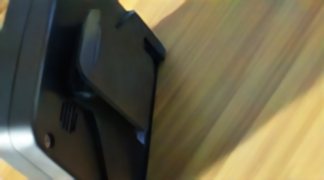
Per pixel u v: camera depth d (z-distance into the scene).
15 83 0.137
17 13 0.147
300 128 0.177
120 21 0.178
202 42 0.204
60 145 0.142
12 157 0.141
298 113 0.179
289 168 0.173
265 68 0.190
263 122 0.182
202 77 0.198
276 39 0.193
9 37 0.144
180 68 0.203
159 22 0.215
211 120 0.190
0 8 0.253
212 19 0.206
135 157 0.182
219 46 0.200
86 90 0.144
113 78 0.151
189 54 0.204
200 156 0.186
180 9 0.213
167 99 0.199
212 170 0.182
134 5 0.223
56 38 0.143
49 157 0.138
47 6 0.144
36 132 0.132
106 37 0.149
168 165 0.189
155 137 0.195
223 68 0.196
